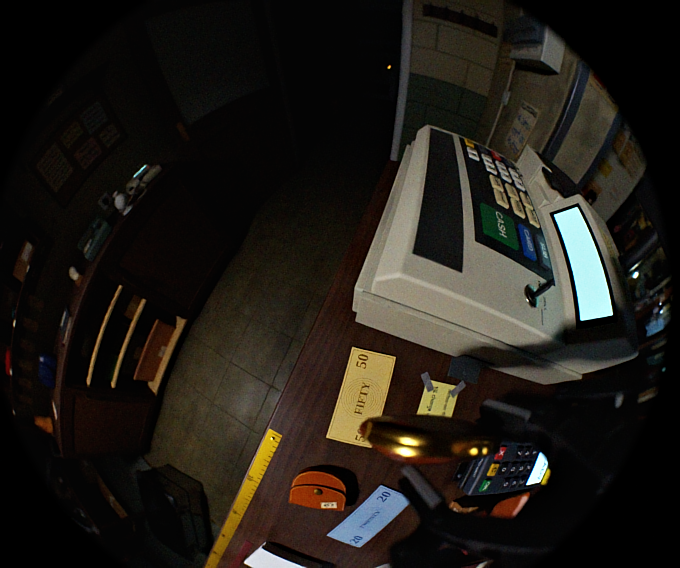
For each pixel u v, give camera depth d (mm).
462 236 159
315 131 2435
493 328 148
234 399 1068
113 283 680
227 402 1059
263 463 213
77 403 324
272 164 1582
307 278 1378
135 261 706
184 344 1234
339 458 215
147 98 445
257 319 1281
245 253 1516
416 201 181
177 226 907
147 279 813
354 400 249
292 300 1319
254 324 1268
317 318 303
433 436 68
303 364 275
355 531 150
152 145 706
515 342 148
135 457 778
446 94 720
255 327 1259
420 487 55
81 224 462
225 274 1450
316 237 1520
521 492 105
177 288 1053
